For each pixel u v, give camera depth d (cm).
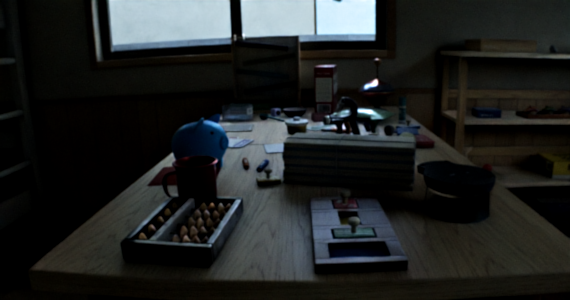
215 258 58.0
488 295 52.1
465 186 65.5
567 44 187.7
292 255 59.7
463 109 171.7
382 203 78.2
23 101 199.7
